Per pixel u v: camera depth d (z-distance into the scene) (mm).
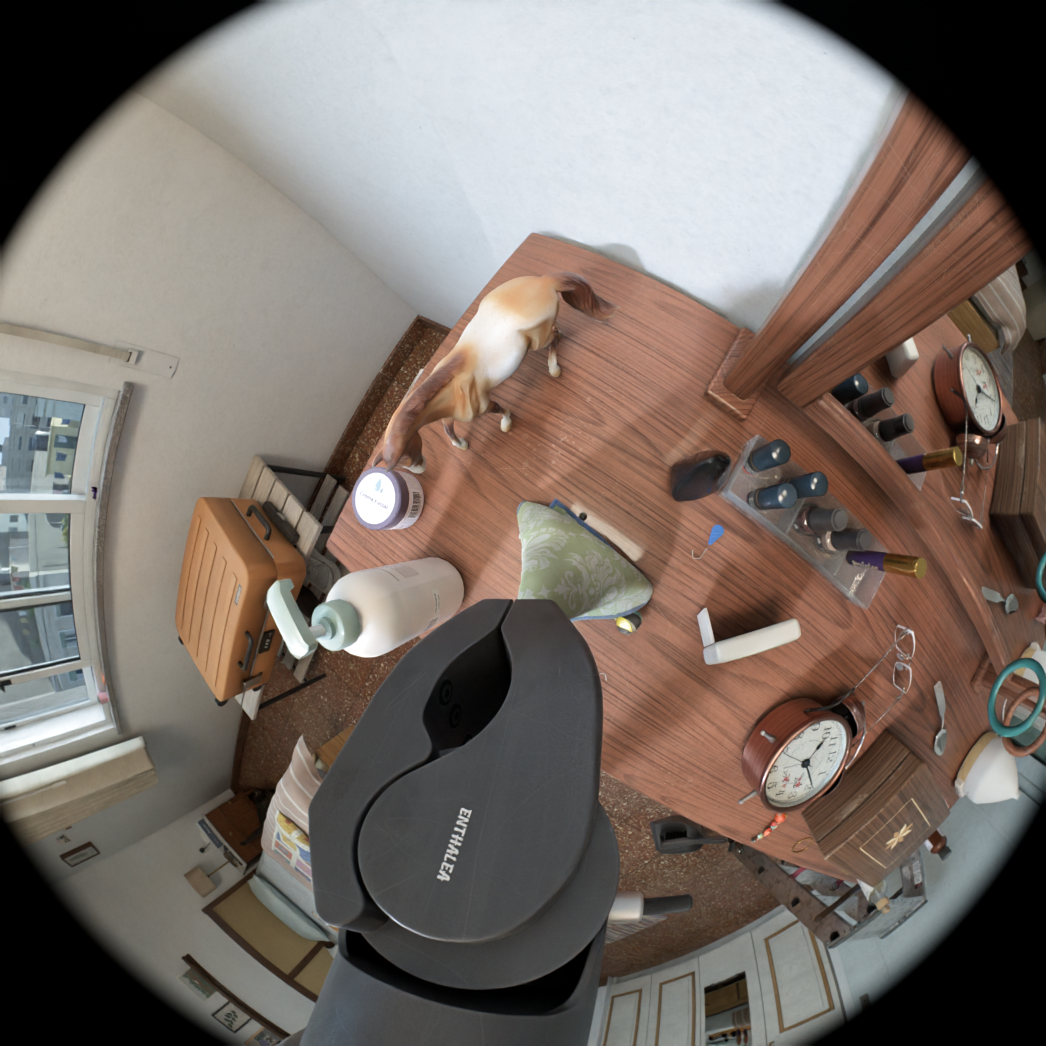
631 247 291
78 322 225
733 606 295
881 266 105
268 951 722
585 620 332
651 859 1060
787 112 56
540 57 90
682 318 297
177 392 571
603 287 315
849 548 213
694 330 295
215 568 675
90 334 269
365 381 1173
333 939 1025
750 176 124
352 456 1336
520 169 241
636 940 1059
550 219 312
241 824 1366
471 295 705
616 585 232
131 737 744
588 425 326
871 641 249
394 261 697
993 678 140
